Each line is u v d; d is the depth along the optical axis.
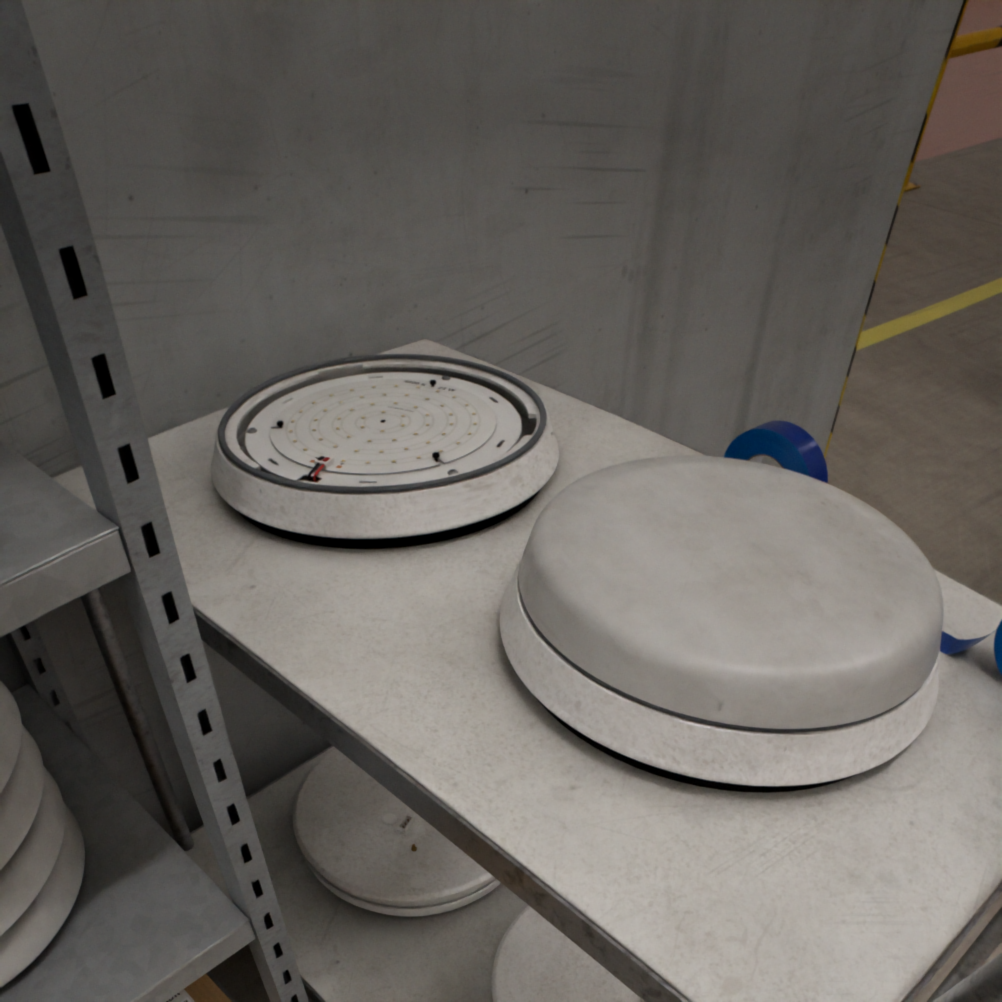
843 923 0.527
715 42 1.071
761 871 0.548
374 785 1.261
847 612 0.542
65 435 0.861
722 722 0.540
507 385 0.828
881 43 1.278
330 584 0.712
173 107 0.729
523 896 0.565
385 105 0.851
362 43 0.798
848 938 0.521
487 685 0.640
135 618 0.560
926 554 2.198
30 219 0.350
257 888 0.847
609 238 1.174
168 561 0.519
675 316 1.376
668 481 0.630
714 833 0.564
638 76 1.027
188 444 0.863
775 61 1.158
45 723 0.968
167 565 0.521
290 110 0.795
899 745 0.580
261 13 0.729
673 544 0.579
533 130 0.982
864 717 0.546
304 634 0.674
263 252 0.872
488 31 0.871
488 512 0.737
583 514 0.600
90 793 0.906
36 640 0.950
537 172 1.025
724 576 0.559
